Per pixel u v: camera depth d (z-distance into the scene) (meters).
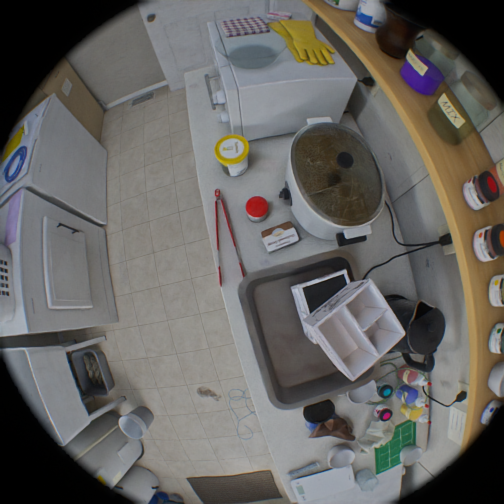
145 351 1.532
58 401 0.767
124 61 1.391
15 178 0.739
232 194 0.760
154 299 1.590
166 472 1.352
